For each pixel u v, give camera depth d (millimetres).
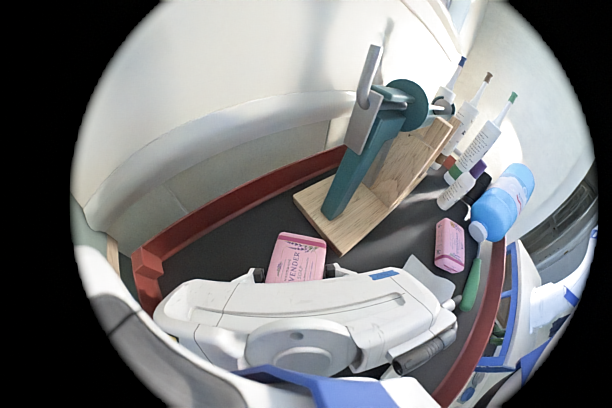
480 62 375
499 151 568
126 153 60
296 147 278
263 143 220
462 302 165
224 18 51
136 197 91
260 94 159
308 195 224
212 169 181
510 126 439
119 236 75
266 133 205
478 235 239
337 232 199
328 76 201
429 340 57
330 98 227
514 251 274
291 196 236
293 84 178
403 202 279
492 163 638
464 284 196
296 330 51
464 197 313
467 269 216
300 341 52
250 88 143
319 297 93
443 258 193
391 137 137
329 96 226
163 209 143
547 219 862
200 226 161
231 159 196
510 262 1294
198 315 55
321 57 165
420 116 117
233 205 187
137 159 75
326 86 216
